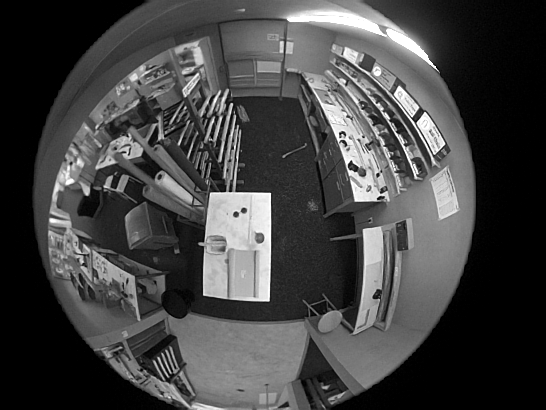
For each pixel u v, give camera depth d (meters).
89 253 0.999
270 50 1.920
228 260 1.108
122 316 0.669
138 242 1.248
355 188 1.247
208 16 0.448
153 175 2.470
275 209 2.139
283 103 3.097
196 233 2.043
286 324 1.487
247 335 1.433
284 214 2.106
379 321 0.629
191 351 1.218
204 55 1.499
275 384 0.809
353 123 1.620
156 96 2.388
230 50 1.915
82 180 2.011
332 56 1.652
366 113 1.251
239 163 2.390
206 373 0.954
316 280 1.724
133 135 0.437
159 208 2.206
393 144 0.989
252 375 0.994
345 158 1.392
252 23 1.189
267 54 1.929
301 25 1.097
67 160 2.969
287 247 1.932
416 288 0.435
